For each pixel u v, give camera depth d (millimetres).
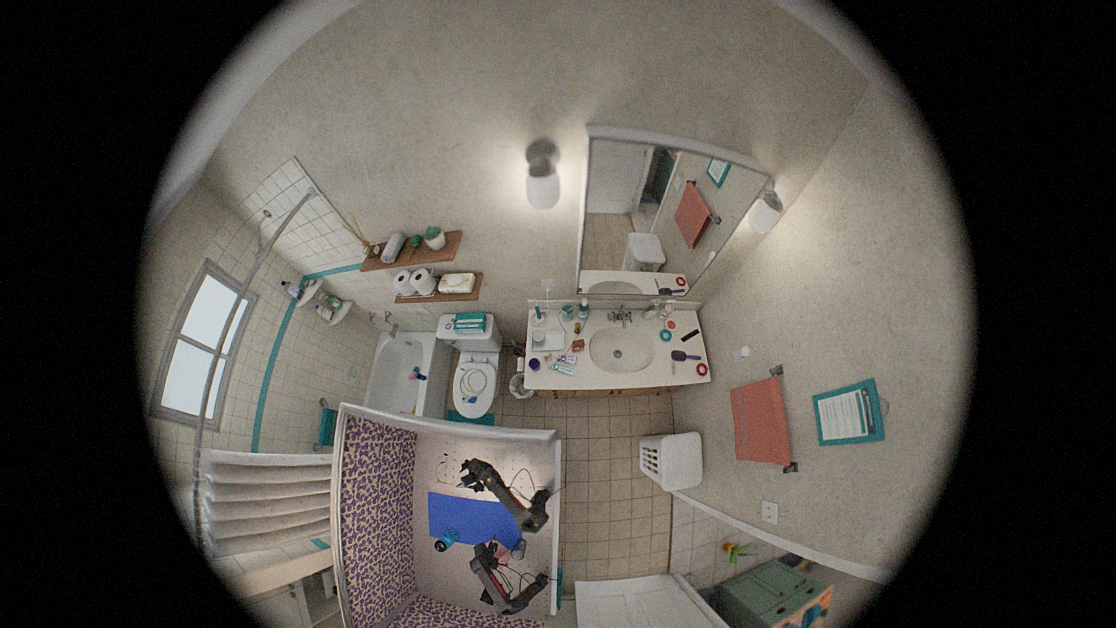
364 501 627
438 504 966
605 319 1463
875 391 266
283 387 848
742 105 350
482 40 278
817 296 542
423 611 533
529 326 1458
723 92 337
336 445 567
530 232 929
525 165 642
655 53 294
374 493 702
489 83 388
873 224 254
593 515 1573
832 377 459
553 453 1112
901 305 194
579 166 644
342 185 578
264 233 621
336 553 364
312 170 470
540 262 1114
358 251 928
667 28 226
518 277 1230
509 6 205
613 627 686
